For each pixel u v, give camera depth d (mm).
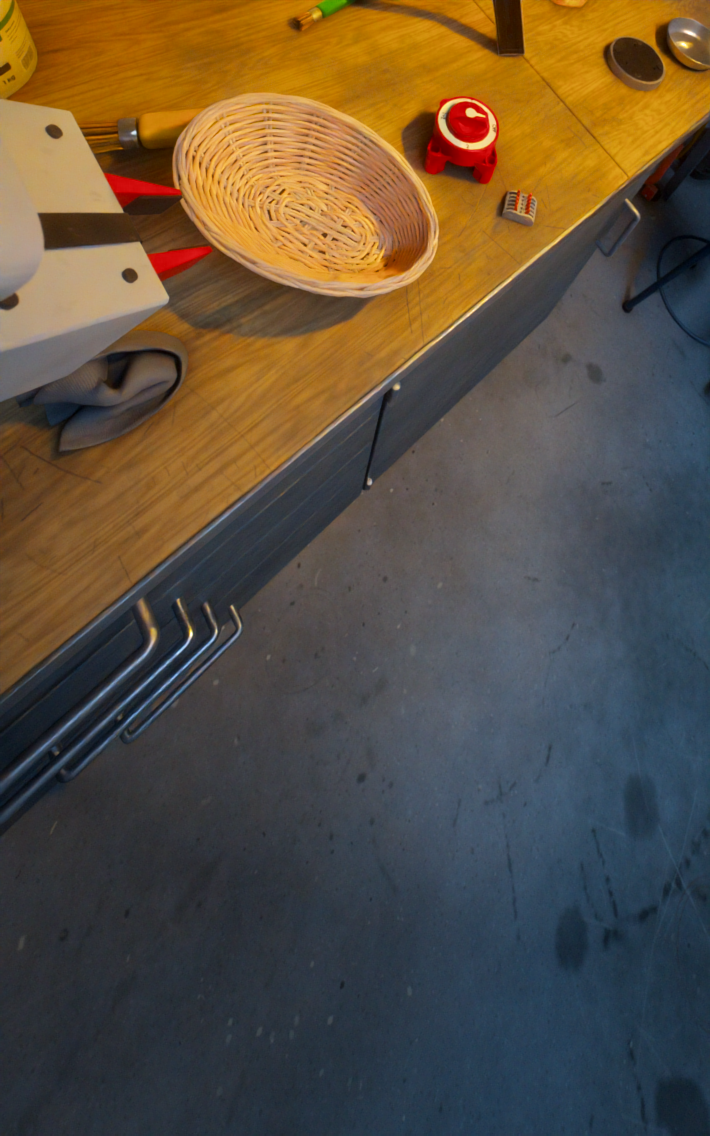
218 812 848
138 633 502
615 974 888
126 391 368
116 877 785
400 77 667
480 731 1000
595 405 1428
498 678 1051
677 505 1352
